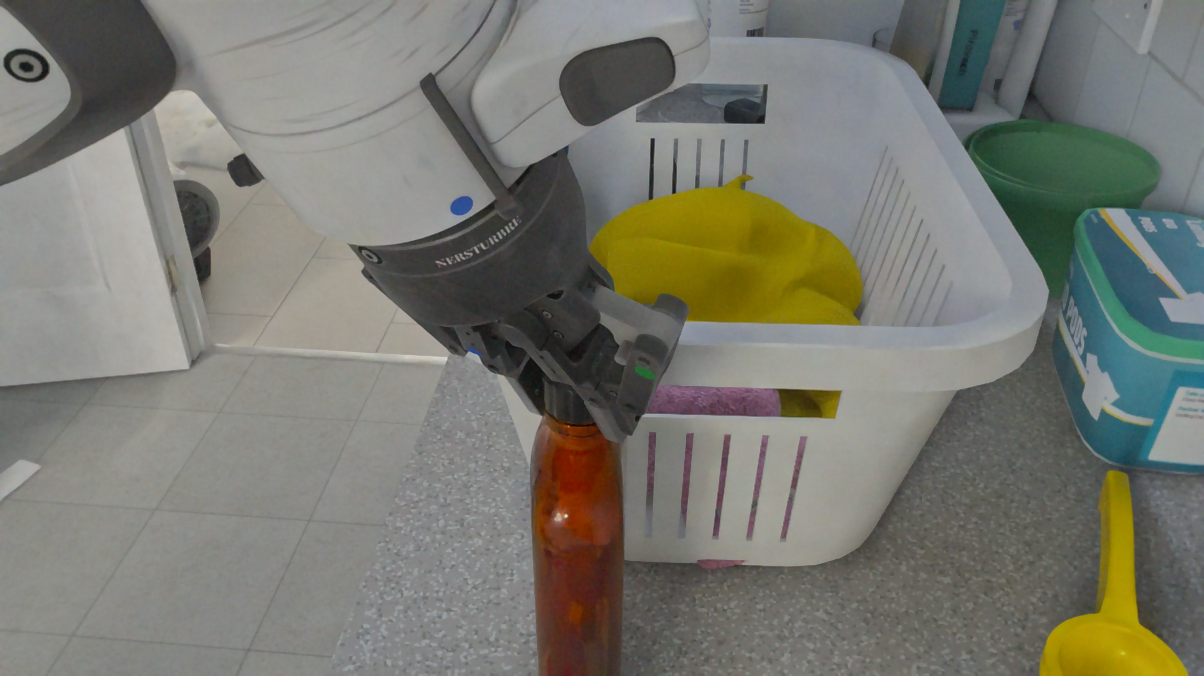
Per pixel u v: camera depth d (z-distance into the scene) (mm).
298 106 239
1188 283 688
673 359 480
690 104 1271
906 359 474
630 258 739
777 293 724
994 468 703
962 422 745
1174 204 902
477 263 302
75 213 2096
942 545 642
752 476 565
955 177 624
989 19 1063
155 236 2160
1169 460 689
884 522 659
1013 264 535
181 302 2302
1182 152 893
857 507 586
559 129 275
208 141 3353
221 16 218
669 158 880
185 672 1649
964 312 574
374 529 1918
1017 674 561
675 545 614
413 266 301
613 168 885
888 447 548
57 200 2069
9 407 2231
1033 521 660
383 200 266
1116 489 613
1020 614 596
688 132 870
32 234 2100
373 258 303
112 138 2016
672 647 576
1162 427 673
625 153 880
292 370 2345
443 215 274
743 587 613
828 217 866
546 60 257
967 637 582
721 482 639
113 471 2055
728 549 614
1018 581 617
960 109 1127
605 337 390
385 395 2265
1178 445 680
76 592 1790
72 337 2241
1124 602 546
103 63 211
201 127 3484
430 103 243
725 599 606
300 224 2946
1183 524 657
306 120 242
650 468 649
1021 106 1144
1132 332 649
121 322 2241
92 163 2037
